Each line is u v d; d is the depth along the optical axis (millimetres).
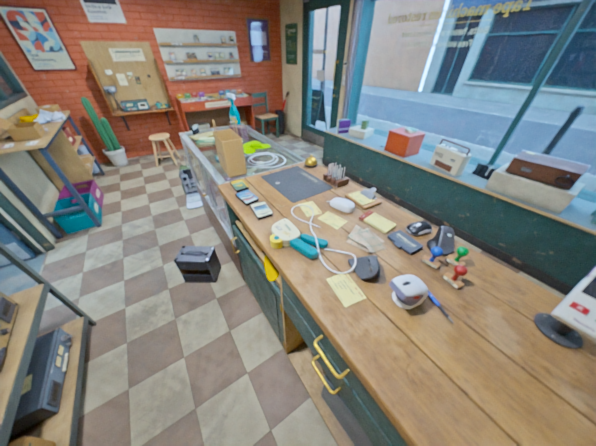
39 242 2010
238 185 1117
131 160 3823
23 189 2032
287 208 979
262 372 1296
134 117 3651
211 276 1735
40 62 2841
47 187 2440
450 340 532
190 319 1553
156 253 2061
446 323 565
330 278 676
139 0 3026
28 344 964
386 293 635
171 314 1583
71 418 1030
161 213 2570
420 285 562
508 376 473
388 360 498
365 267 665
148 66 3405
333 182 1130
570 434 401
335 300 618
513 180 1761
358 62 3085
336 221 902
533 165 1657
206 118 4237
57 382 1090
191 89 3878
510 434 401
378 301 615
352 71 3139
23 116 2513
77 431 1096
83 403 1183
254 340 1440
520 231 1803
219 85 4077
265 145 1626
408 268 708
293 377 1276
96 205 2482
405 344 525
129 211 2603
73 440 989
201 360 1347
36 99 2986
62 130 2401
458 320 571
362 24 2822
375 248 777
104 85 3253
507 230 1874
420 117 6274
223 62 3912
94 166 3378
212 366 1321
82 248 2115
